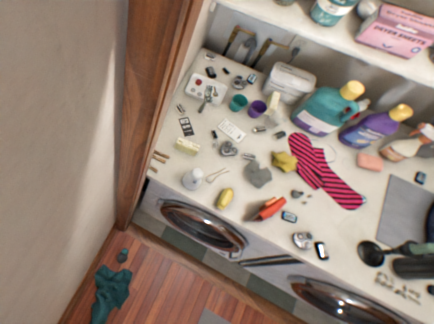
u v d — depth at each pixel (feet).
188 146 3.980
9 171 1.037
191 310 6.148
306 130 4.261
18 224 1.354
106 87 1.548
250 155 4.067
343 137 4.155
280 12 3.300
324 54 4.271
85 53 1.133
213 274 6.424
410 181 4.020
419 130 3.616
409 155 3.879
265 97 4.545
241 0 3.368
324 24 3.167
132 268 6.463
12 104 0.861
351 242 3.679
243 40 4.718
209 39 5.091
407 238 3.687
